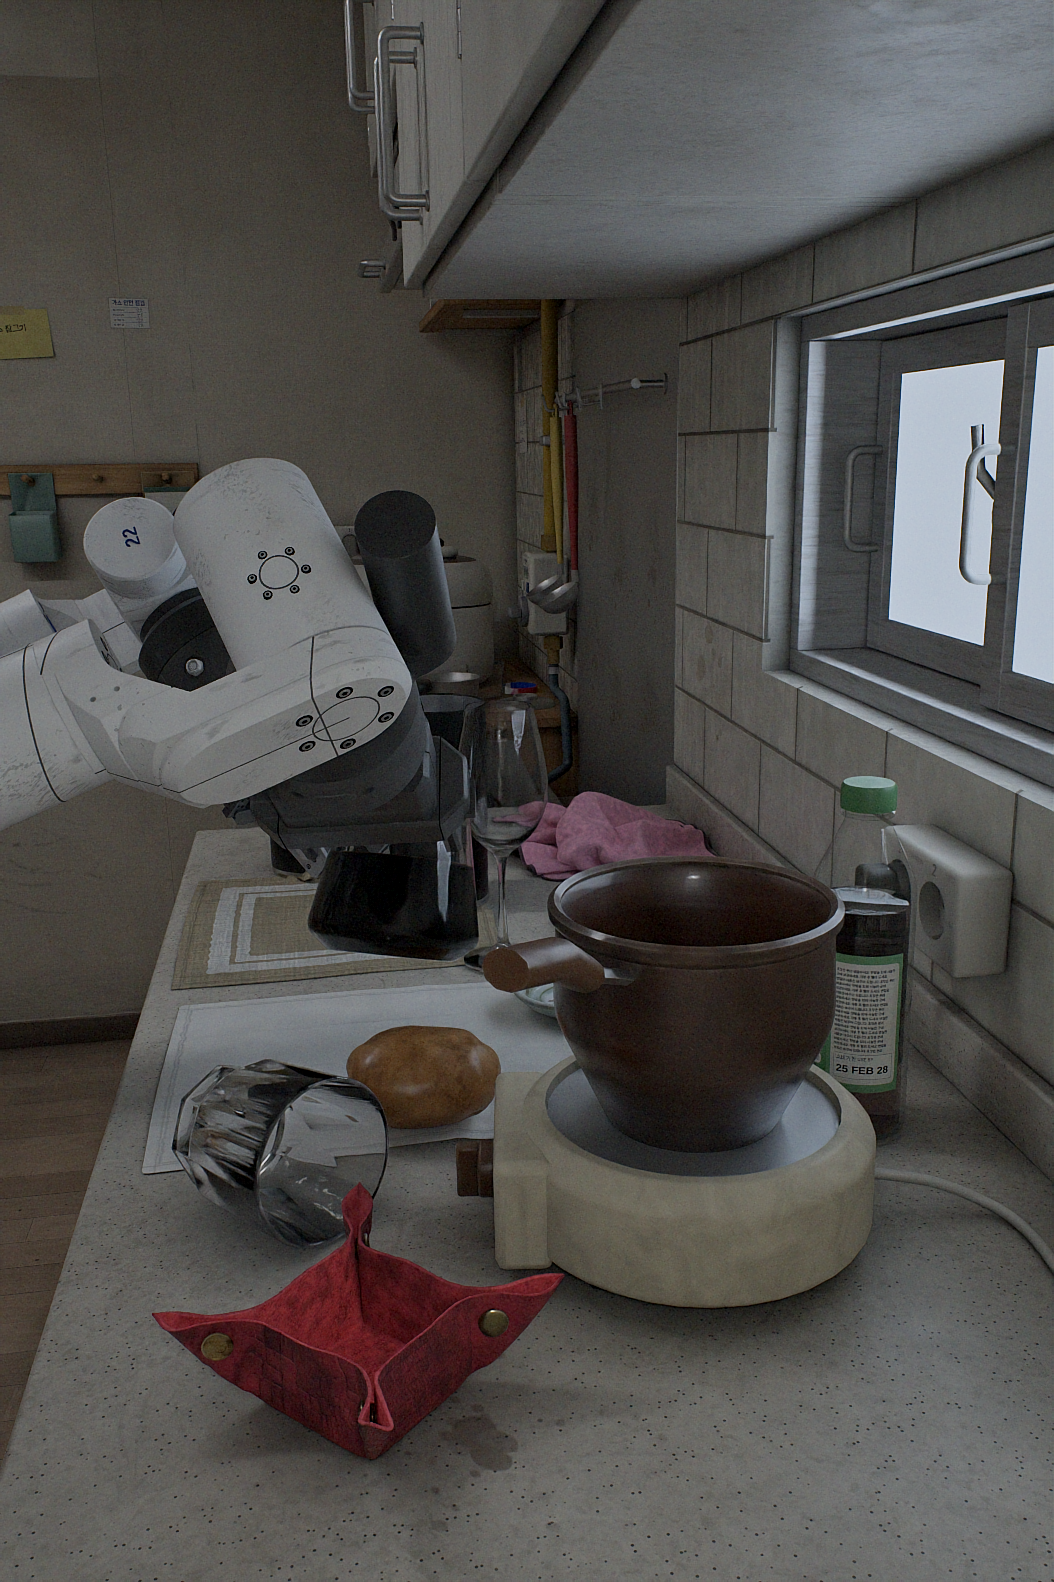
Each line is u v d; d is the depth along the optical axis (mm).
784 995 676
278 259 2727
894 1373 656
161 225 2680
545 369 2192
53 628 964
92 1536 567
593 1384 651
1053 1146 814
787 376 1269
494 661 2850
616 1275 690
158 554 921
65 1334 696
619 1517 571
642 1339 683
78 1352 682
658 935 812
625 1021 682
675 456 1607
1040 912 835
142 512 931
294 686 531
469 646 2571
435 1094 859
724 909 803
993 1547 554
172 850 2991
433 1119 866
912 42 581
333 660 534
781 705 1284
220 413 2782
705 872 802
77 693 534
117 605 947
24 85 2586
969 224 878
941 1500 578
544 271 1294
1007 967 879
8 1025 3025
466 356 2828
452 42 937
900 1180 778
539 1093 775
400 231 1551
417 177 1263
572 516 1949
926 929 911
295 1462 605
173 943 1246
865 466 1279
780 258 1225
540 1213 715
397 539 557
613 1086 710
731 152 787
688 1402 638
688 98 664
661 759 1754
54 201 2641
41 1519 577
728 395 1396
